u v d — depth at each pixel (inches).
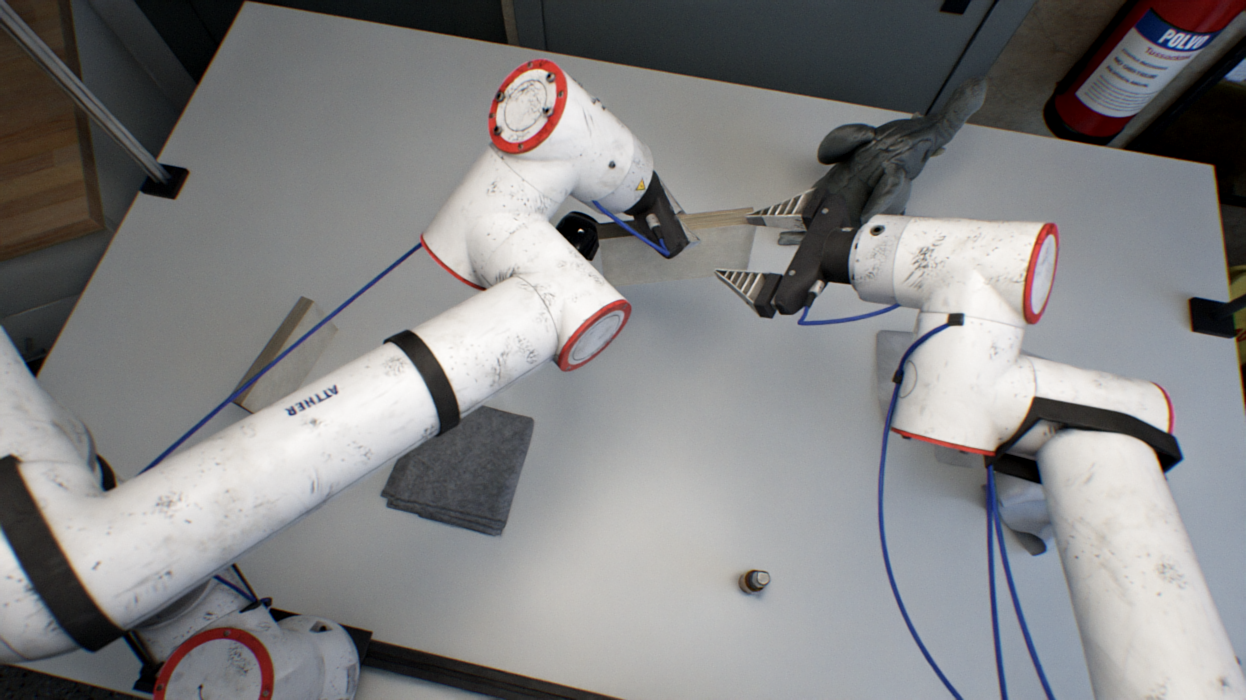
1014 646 36.92
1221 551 38.78
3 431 15.36
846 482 40.11
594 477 40.15
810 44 59.20
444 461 39.77
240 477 16.30
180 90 90.08
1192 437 41.20
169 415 41.41
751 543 38.82
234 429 17.13
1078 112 53.82
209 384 42.14
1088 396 20.91
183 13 80.32
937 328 21.58
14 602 13.90
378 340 43.27
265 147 48.64
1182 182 47.91
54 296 50.89
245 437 16.84
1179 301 44.53
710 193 47.40
